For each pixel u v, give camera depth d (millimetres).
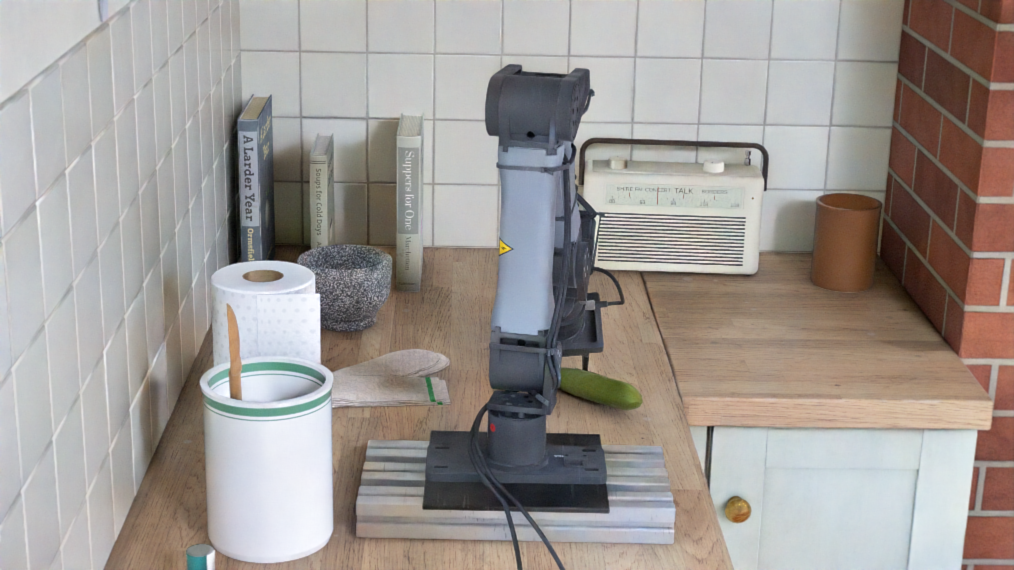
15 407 1285
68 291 1452
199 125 2154
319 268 2226
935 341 2277
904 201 2521
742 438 2131
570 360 2180
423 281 2480
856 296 2455
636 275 2529
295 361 1689
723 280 2514
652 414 2012
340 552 1658
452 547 1673
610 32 2542
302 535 1635
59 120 1408
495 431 1713
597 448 1774
